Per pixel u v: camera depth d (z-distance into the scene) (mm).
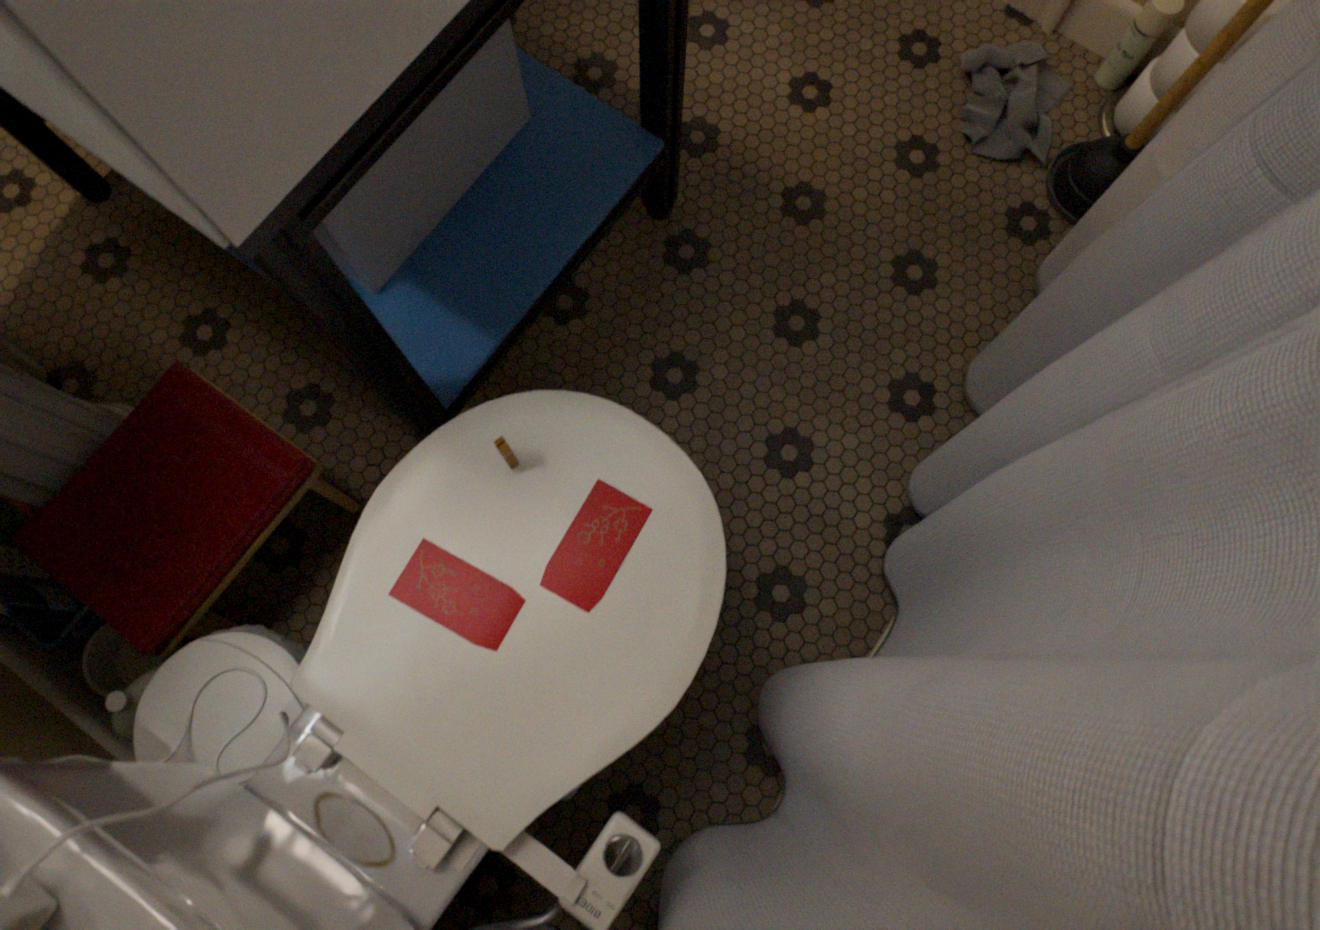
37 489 1108
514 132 1220
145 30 448
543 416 901
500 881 1198
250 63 517
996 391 1258
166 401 1110
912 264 1442
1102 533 685
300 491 1109
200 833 639
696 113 1510
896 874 655
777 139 1499
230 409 1110
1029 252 1449
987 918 485
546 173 1213
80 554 1061
